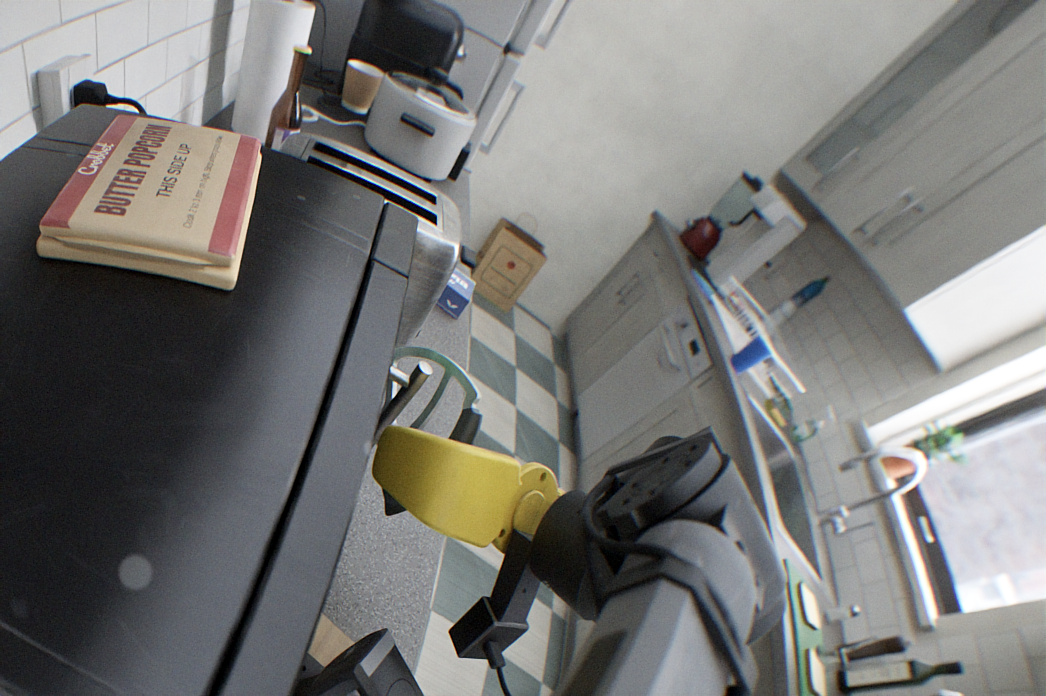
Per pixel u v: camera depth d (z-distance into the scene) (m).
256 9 0.448
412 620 0.445
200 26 0.471
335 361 0.213
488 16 0.523
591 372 1.462
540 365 1.737
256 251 0.232
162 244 0.204
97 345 0.210
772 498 0.534
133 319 0.214
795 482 0.591
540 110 0.992
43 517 0.186
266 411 0.201
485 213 1.579
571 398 1.669
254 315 0.217
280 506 0.189
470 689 1.330
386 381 0.211
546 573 0.200
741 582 0.070
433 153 0.615
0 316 0.215
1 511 0.187
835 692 0.403
